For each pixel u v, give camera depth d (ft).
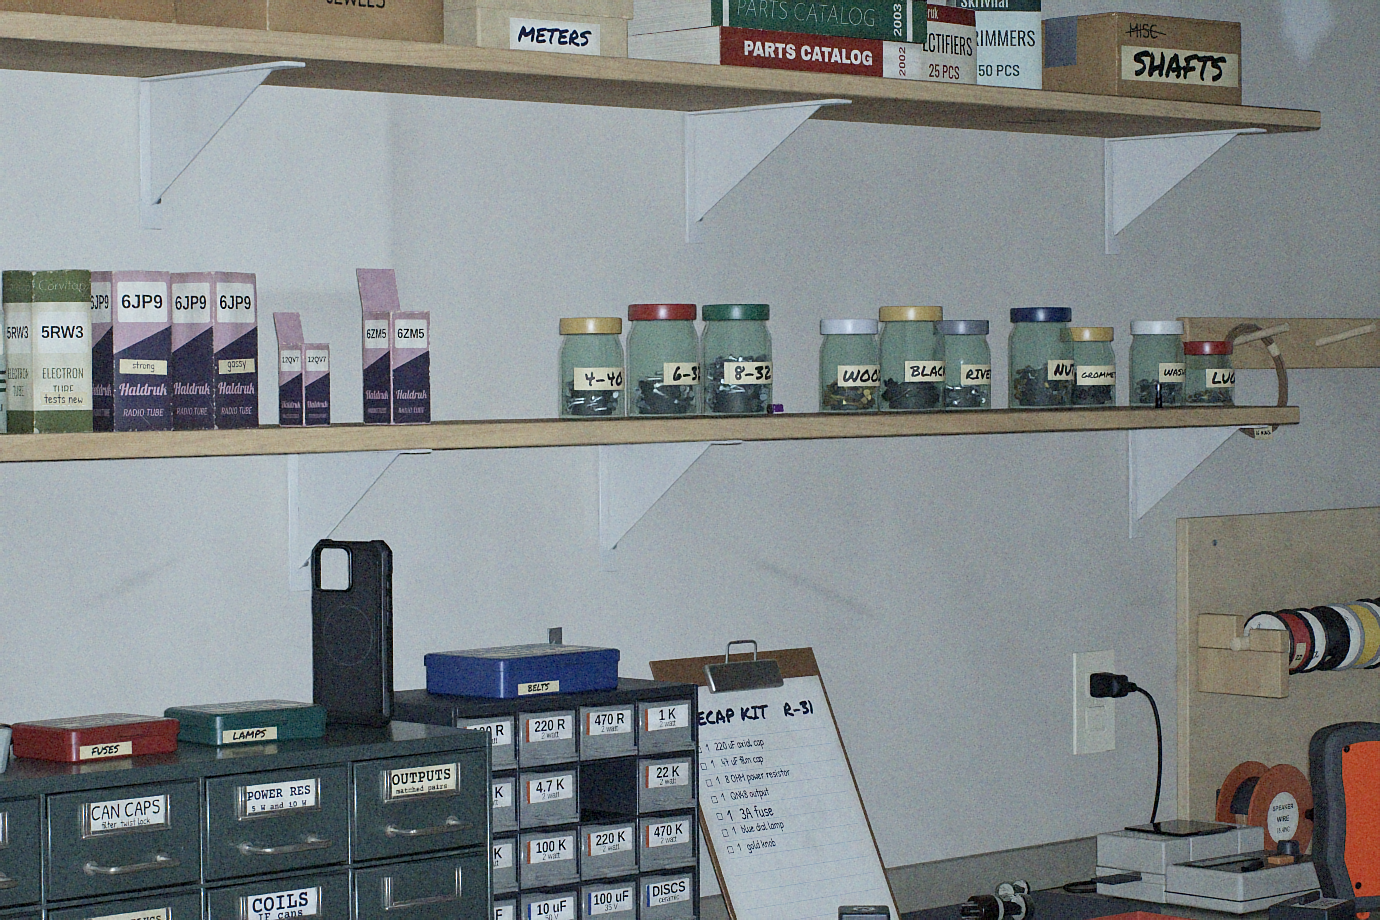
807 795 11.351
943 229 12.110
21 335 8.859
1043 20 11.942
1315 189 13.618
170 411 9.074
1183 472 12.682
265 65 9.317
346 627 9.521
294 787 8.915
